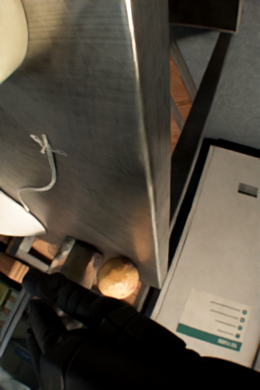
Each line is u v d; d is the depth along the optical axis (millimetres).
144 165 105
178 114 908
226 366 65
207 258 910
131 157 104
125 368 68
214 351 738
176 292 862
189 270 897
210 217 993
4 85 93
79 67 72
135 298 792
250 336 743
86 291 105
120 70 68
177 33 858
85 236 260
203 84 515
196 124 454
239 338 746
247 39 760
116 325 85
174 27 840
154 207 138
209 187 1064
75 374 70
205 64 929
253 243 913
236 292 830
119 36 58
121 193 137
